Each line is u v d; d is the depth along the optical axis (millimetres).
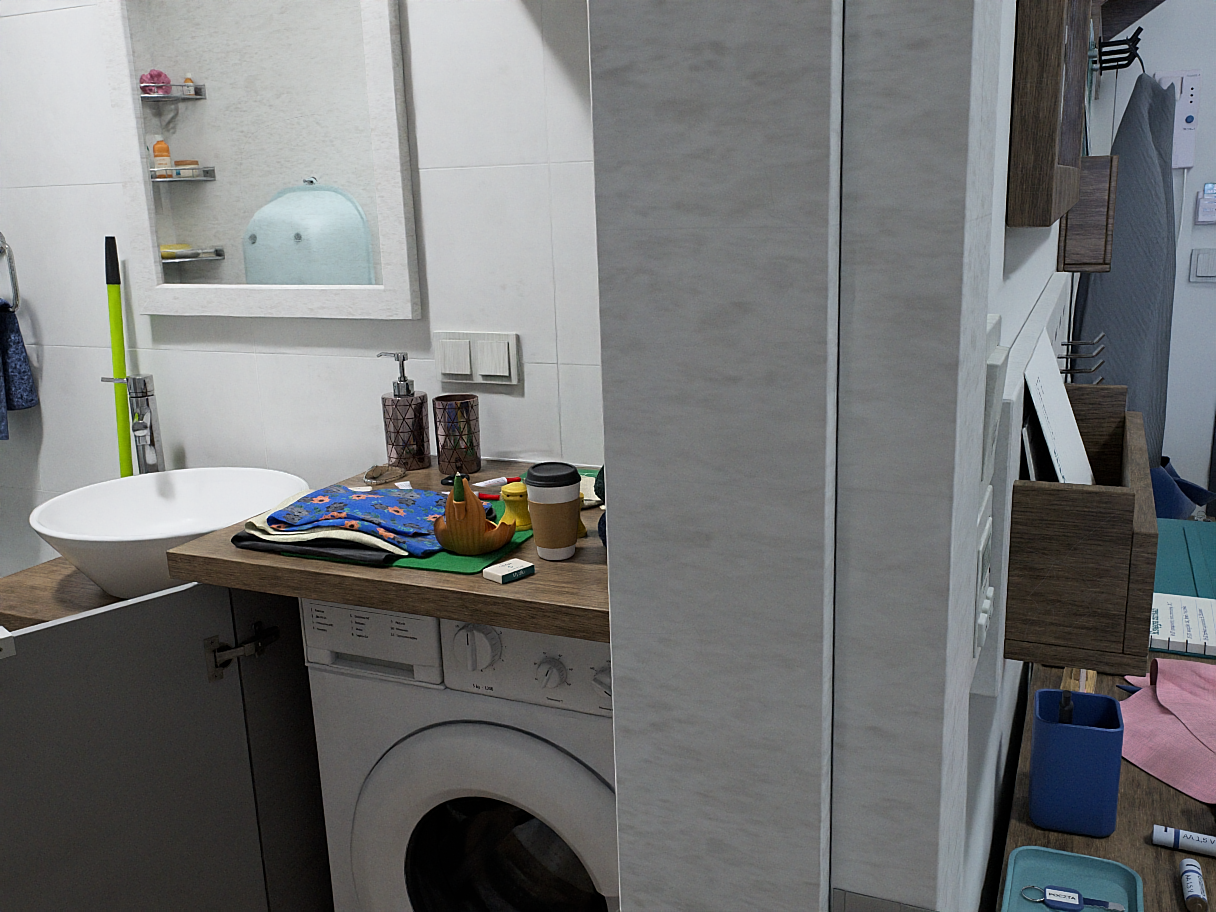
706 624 434
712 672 438
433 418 1819
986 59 390
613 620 451
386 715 1448
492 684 1361
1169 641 1180
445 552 1318
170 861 1440
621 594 447
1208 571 1682
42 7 1957
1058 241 1367
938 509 398
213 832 1477
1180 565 1712
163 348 2028
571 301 1666
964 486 421
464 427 1676
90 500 1832
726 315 401
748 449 410
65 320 2115
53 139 2020
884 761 429
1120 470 843
